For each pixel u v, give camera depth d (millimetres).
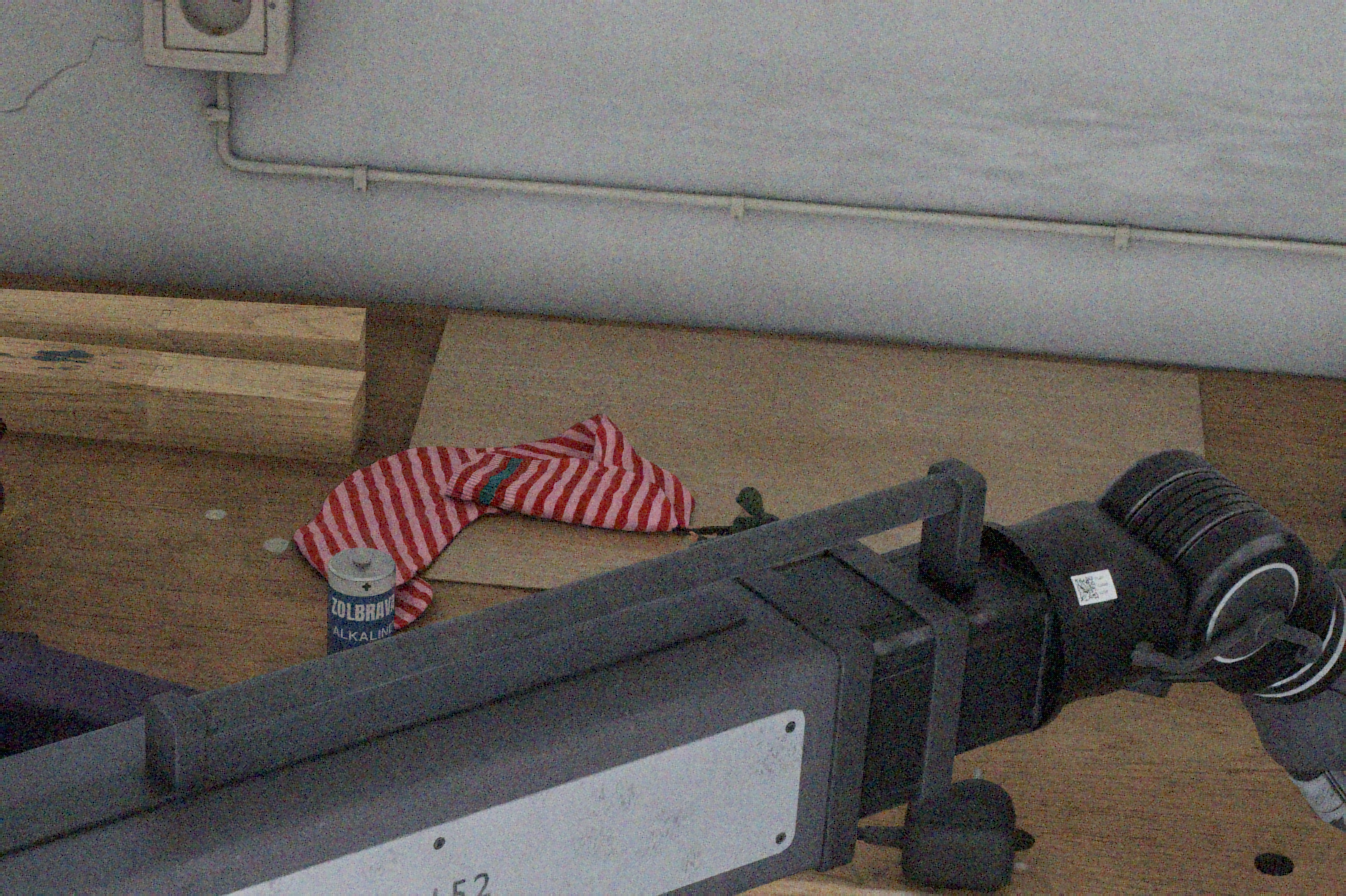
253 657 1907
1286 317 2172
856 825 1388
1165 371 2187
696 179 2194
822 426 2121
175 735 1250
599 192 2199
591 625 1362
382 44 2186
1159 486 1482
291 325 2151
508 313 2248
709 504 2042
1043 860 1752
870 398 2150
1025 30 2113
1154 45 2104
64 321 2155
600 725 1305
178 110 2229
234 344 2145
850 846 1392
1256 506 1475
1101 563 1435
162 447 2101
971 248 2186
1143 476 1487
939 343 2220
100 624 1935
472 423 2122
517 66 2178
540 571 1979
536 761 1291
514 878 1309
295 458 2090
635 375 2174
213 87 2218
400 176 2216
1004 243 2180
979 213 2174
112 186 2262
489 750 1290
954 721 1402
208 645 1917
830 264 2206
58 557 1995
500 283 2250
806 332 2231
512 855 1303
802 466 2080
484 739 1296
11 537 2013
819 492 2054
